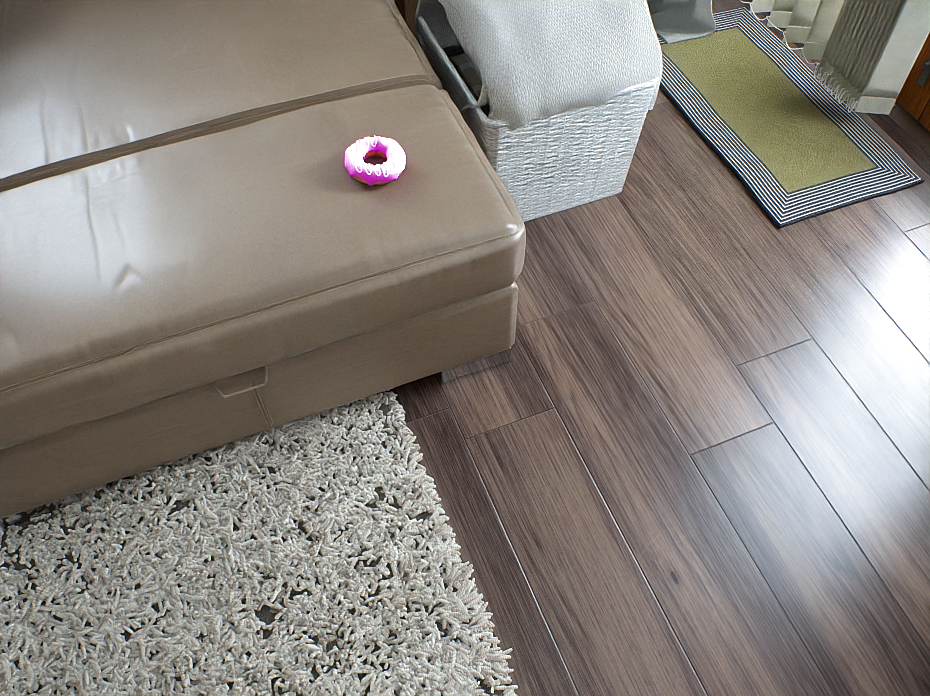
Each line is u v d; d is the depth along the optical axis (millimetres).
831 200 1895
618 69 1562
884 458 1518
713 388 1612
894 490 1480
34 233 1286
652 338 1683
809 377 1625
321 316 1264
